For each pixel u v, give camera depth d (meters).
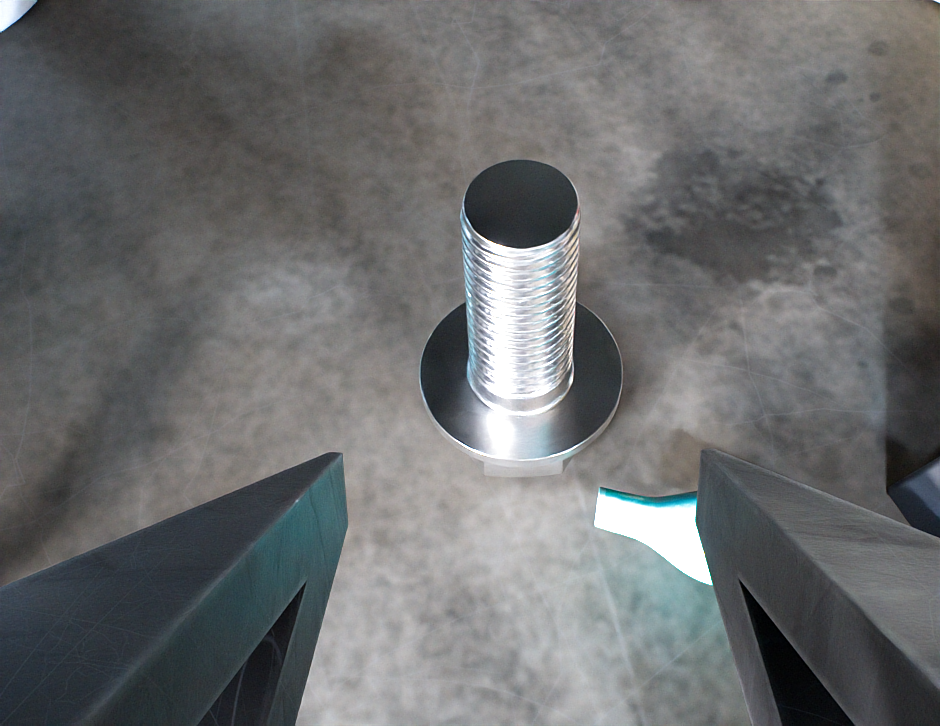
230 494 0.126
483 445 0.193
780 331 0.223
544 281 0.169
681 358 0.221
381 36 0.264
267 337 0.225
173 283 0.232
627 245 0.234
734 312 0.226
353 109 0.253
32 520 0.207
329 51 0.262
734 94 0.253
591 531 0.204
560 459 0.194
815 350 0.221
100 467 0.212
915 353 0.220
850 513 0.117
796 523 0.115
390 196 0.241
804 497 0.122
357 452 0.212
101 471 0.212
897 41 0.260
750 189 0.240
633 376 0.219
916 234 0.234
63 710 0.079
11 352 0.225
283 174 0.245
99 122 0.253
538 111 0.252
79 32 0.267
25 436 0.216
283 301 0.229
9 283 0.233
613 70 0.257
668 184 0.239
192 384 0.220
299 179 0.244
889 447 0.211
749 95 0.253
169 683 0.092
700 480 0.143
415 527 0.205
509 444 0.193
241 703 0.120
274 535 0.117
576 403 0.197
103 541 0.205
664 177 0.242
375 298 0.229
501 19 0.266
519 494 0.208
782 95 0.253
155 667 0.089
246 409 0.217
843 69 0.256
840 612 0.098
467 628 0.196
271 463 0.212
